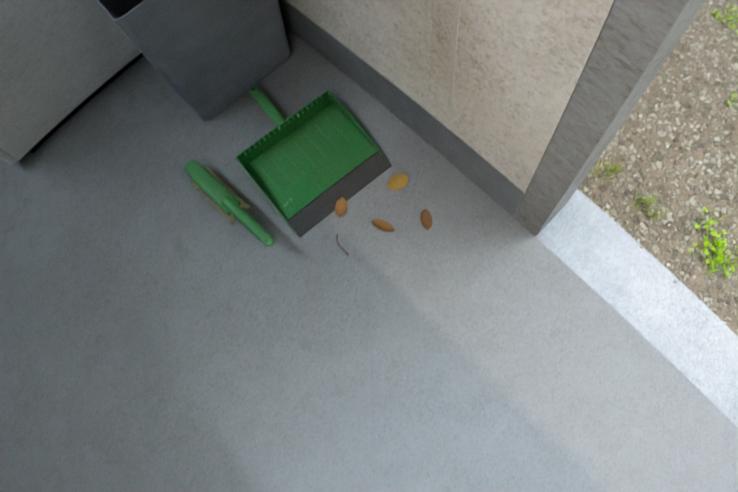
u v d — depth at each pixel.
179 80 0.830
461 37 0.608
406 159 0.958
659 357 0.831
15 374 0.811
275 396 0.812
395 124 0.985
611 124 0.522
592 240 0.904
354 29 0.825
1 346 0.829
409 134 0.977
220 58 0.873
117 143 0.980
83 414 0.792
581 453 0.780
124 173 0.955
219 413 0.801
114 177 0.952
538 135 0.647
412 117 0.930
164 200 0.933
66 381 0.811
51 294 0.867
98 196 0.938
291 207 0.921
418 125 0.938
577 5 0.422
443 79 0.729
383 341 0.844
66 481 0.749
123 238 0.906
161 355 0.832
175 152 0.969
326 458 0.779
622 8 0.385
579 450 0.782
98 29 0.890
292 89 1.016
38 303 0.860
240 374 0.824
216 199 0.866
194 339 0.843
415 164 0.955
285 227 0.913
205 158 0.963
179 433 0.787
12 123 0.864
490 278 0.881
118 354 0.831
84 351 0.831
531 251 0.897
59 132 0.995
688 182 0.949
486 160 0.828
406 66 0.788
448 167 0.953
